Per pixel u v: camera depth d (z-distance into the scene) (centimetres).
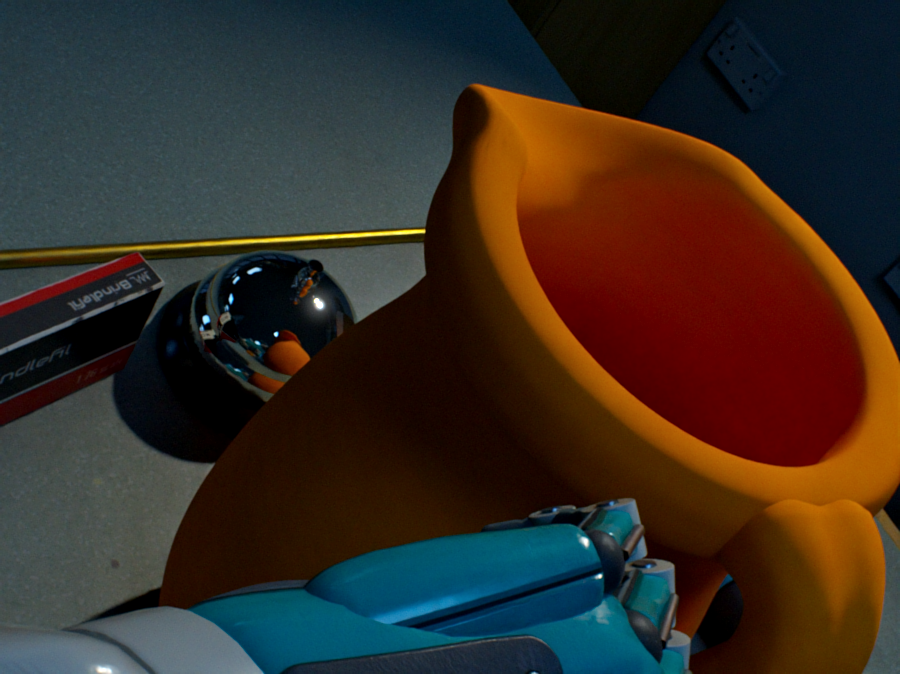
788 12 212.2
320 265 47.4
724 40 219.0
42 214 50.5
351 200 61.1
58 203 51.4
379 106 67.5
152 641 13.4
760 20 216.5
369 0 74.0
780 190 217.0
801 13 210.3
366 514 29.3
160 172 55.6
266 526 31.5
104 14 60.7
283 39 67.0
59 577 40.9
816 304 32.0
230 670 13.4
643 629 17.4
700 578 29.0
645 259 34.5
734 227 33.0
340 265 57.6
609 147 34.7
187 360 48.1
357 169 62.9
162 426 46.8
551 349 24.3
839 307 31.6
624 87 227.8
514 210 26.9
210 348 47.1
